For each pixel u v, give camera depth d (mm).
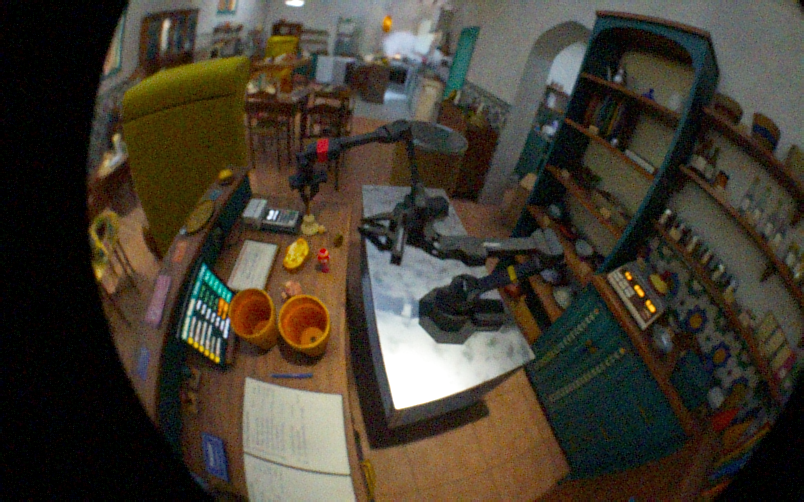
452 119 2851
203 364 209
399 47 6649
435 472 629
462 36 4066
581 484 432
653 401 467
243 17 3151
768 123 266
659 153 941
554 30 1812
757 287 323
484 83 2984
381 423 789
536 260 629
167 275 216
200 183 640
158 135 339
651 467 233
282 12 4509
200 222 413
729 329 410
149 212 348
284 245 685
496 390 1127
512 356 628
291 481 133
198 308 248
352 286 1444
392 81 6637
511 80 2383
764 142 303
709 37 403
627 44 1077
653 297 728
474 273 897
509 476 648
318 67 5359
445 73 4738
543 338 1151
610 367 724
